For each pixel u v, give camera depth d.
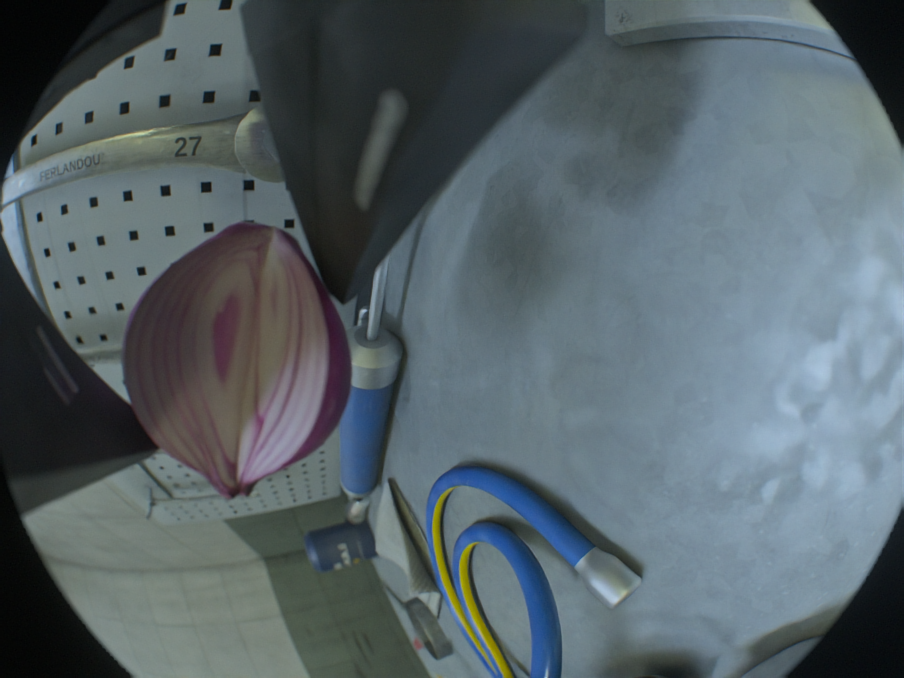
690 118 0.086
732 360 0.088
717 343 0.092
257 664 0.652
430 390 0.279
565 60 0.124
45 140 0.079
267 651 0.715
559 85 0.131
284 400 0.077
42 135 0.073
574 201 0.138
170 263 0.234
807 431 0.063
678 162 0.094
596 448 0.140
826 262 0.056
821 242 0.057
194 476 0.448
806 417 0.064
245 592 0.867
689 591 0.093
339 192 0.058
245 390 0.082
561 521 0.146
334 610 0.953
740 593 0.072
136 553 0.583
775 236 0.070
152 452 0.063
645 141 0.103
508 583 0.207
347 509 0.585
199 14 0.114
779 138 0.061
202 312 0.073
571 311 0.147
